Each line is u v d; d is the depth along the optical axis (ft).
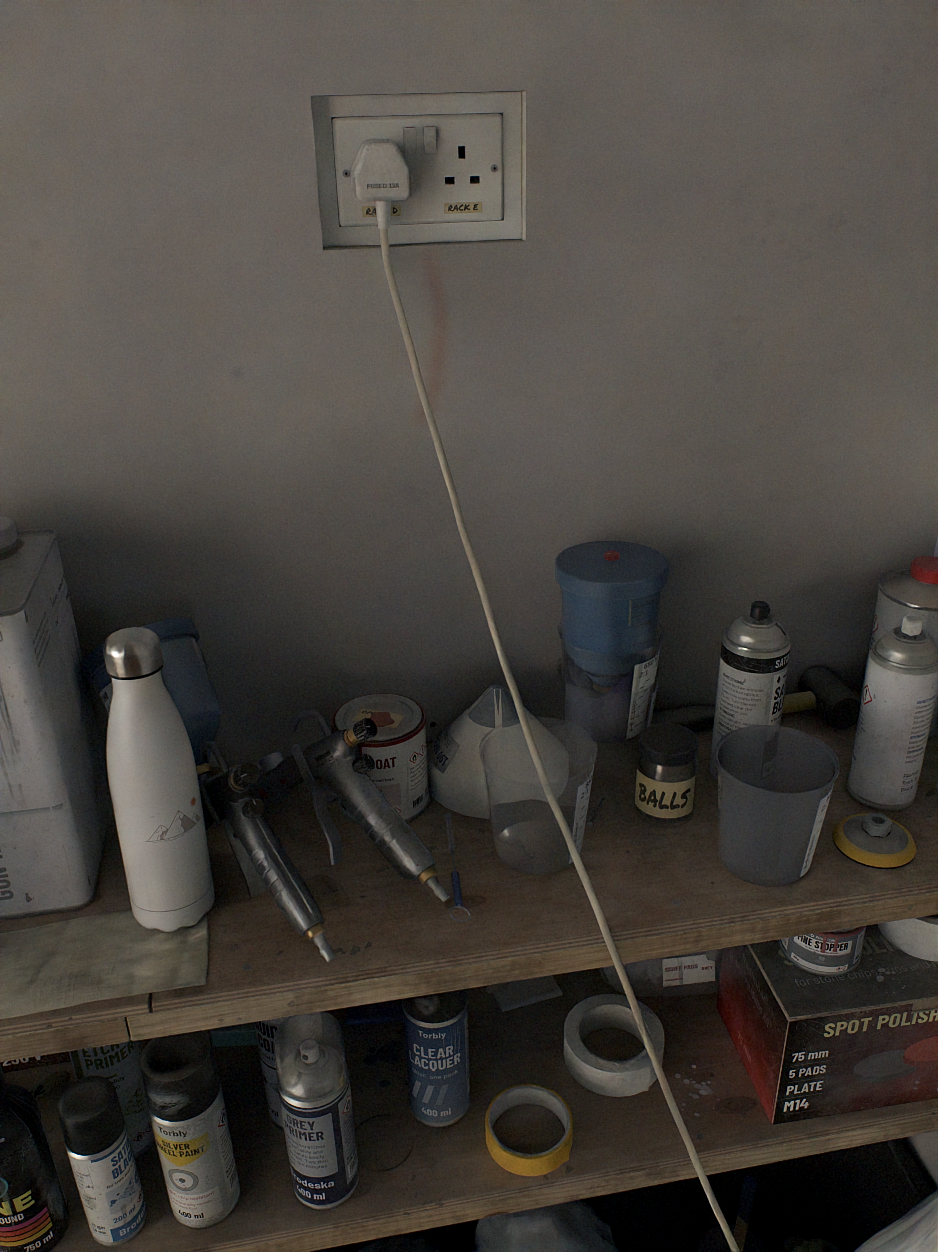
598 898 3.073
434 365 3.225
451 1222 3.394
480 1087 3.710
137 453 3.177
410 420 3.288
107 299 2.971
